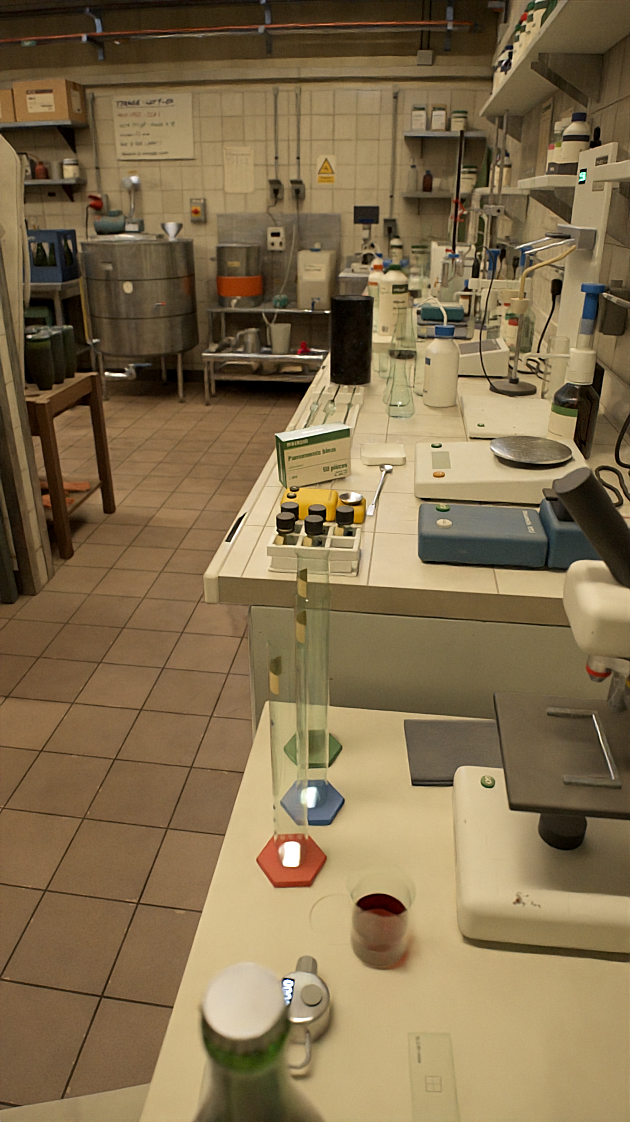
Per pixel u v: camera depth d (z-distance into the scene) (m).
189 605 2.576
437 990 0.559
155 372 5.641
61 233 4.803
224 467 3.878
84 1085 1.157
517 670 0.867
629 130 1.501
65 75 4.782
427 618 0.852
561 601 0.818
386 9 4.383
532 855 0.610
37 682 2.164
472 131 4.626
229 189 4.978
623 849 0.614
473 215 2.667
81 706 2.062
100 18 4.580
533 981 0.564
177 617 2.502
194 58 4.643
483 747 0.802
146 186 5.040
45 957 1.366
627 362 1.462
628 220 1.492
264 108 4.724
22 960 1.358
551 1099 0.484
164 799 1.744
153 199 5.074
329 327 4.893
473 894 0.577
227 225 5.049
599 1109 0.477
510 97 2.513
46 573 2.709
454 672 0.880
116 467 3.880
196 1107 0.481
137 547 2.998
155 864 1.570
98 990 1.308
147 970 1.346
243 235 5.065
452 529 0.875
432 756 0.789
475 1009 0.544
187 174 4.971
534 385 1.688
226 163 4.904
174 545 3.016
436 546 0.874
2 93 4.618
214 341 5.476
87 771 1.827
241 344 5.460
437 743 0.808
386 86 4.571
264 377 5.108
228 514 3.309
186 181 4.993
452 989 0.559
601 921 0.559
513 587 0.839
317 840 0.695
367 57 4.517
